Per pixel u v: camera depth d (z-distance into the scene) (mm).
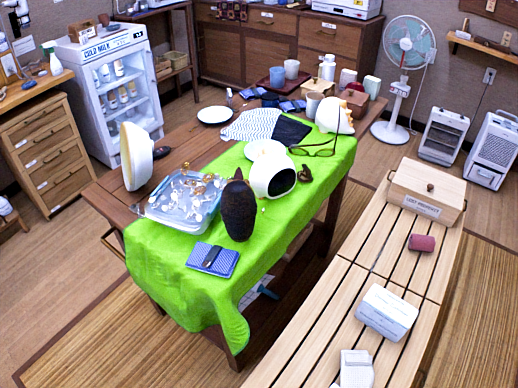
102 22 1672
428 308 861
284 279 1211
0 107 1171
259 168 732
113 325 1233
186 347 1185
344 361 730
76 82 1596
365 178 1962
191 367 1123
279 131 990
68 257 1484
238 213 602
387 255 1014
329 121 956
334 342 800
